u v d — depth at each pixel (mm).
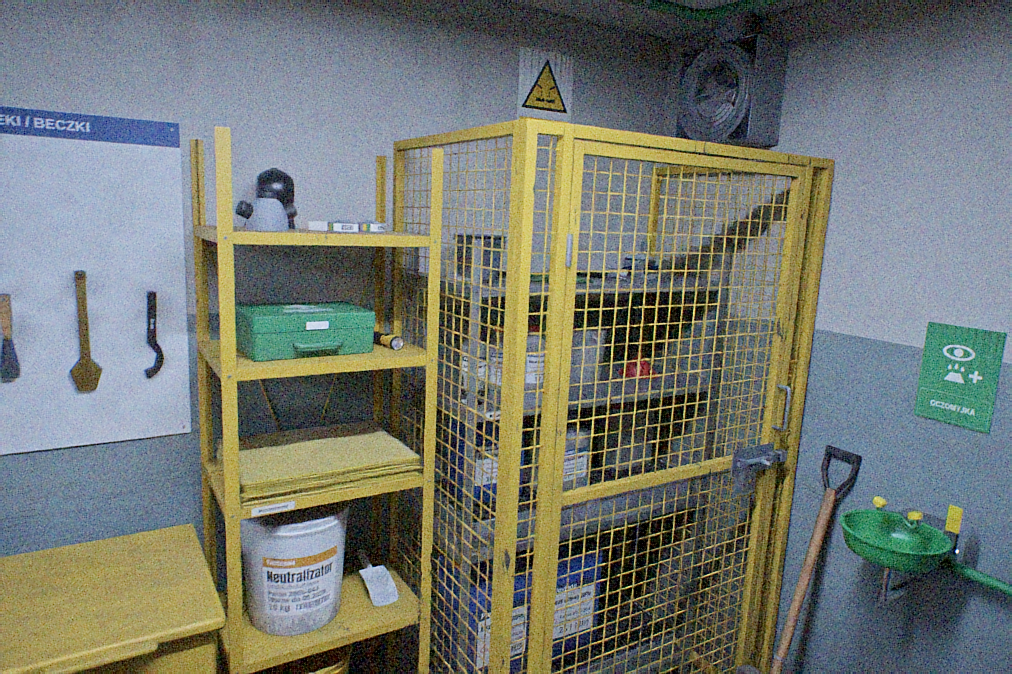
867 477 2158
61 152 1768
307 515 1960
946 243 1923
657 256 2894
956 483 1935
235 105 1973
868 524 1999
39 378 1830
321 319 1858
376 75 2171
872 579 2162
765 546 2346
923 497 2015
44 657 1372
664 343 2887
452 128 2338
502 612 1789
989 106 1815
